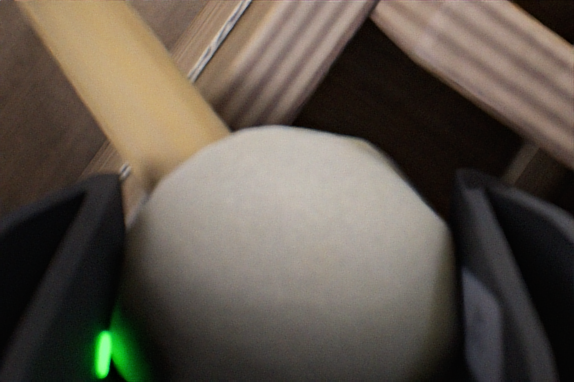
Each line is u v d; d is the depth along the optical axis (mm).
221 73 142
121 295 105
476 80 112
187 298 98
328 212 102
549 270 112
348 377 97
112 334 105
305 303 96
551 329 115
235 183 103
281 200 102
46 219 106
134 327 101
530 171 341
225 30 177
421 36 111
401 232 104
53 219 107
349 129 333
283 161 106
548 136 115
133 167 124
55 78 323
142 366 101
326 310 97
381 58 332
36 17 136
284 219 100
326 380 96
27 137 323
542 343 84
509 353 89
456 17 111
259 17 145
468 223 111
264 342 95
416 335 101
